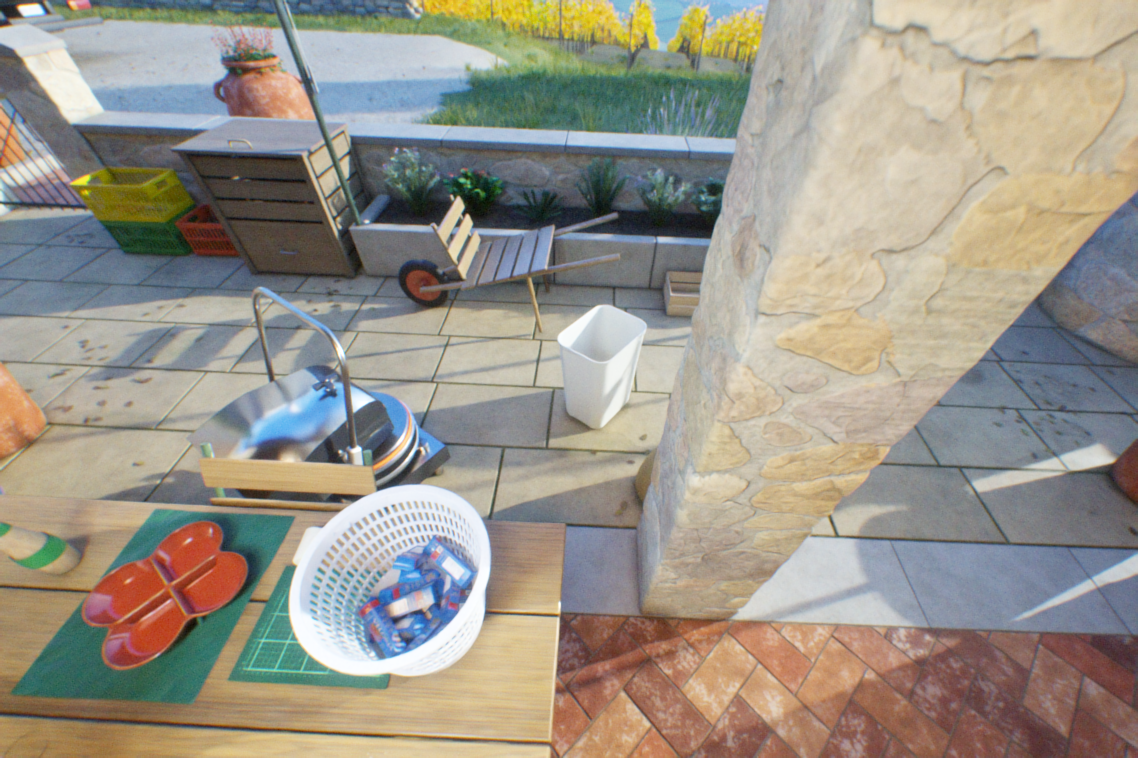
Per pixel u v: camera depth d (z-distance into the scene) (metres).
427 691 0.791
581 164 3.071
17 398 1.971
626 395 2.266
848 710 1.423
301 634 0.603
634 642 1.547
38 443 2.045
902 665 1.519
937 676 1.498
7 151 4.182
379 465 1.626
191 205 3.262
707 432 0.821
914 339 0.615
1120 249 2.648
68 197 3.854
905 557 1.794
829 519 1.912
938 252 0.523
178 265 3.154
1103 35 0.367
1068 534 1.888
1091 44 0.372
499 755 0.732
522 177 3.149
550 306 2.949
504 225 3.048
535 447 2.133
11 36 2.698
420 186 3.221
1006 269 0.532
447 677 0.808
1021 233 0.500
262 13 12.093
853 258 0.528
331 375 1.531
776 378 0.696
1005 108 0.412
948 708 1.434
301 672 0.802
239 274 3.097
